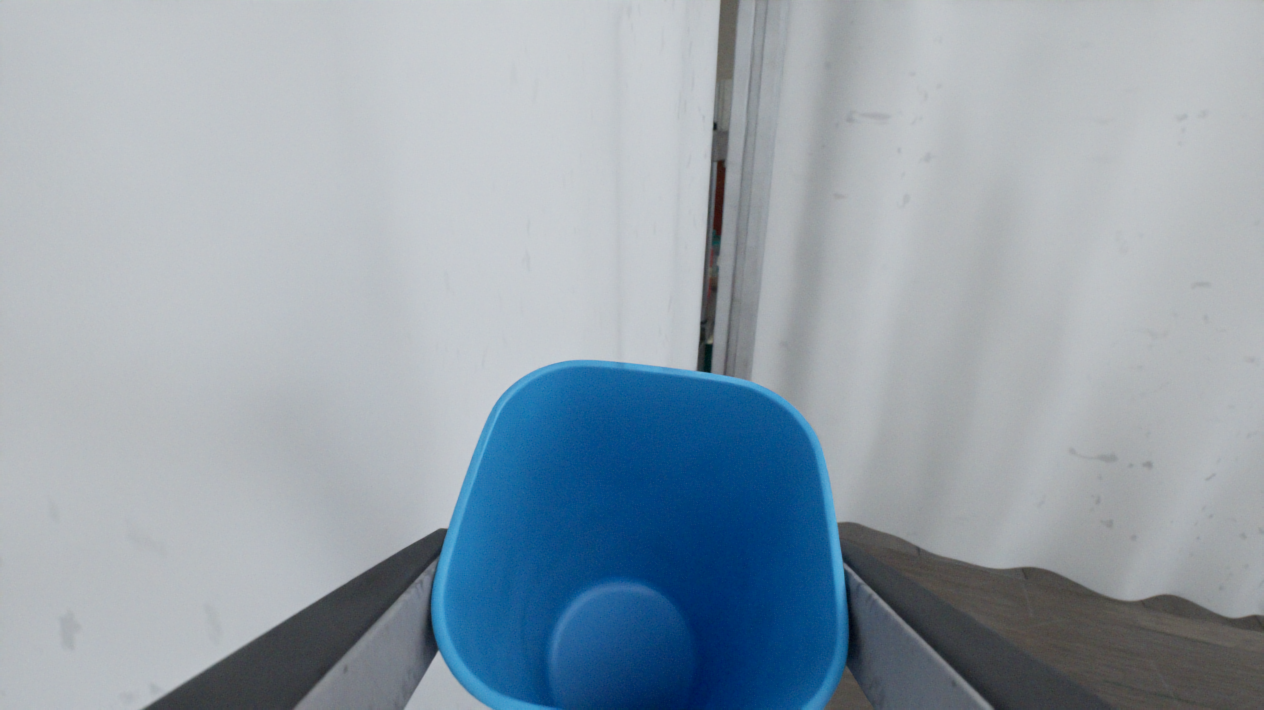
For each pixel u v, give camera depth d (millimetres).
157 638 126
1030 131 487
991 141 505
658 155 382
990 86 490
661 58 359
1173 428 519
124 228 101
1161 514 544
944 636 66
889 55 492
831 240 567
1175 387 511
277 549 137
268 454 131
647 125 365
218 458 122
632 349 420
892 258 563
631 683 160
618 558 170
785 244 593
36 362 99
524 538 128
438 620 78
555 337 276
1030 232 510
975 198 526
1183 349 501
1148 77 440
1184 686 492
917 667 66
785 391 655
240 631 136
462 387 234
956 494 616
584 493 142
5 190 90
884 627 74
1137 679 499
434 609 79
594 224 293
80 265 98
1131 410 539
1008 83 485
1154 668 510
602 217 302
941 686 61
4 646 105
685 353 559
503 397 105
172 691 50
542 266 258
